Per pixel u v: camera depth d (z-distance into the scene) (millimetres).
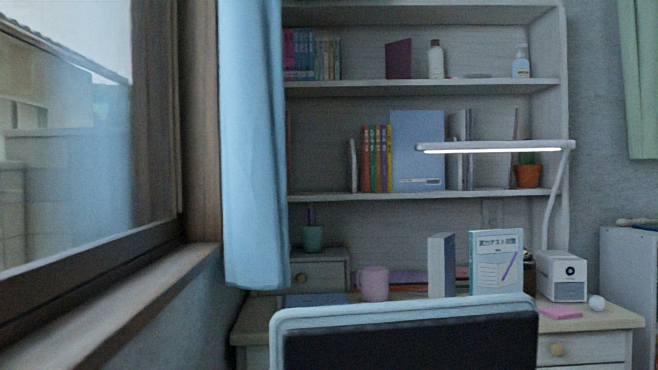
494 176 1763
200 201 1129
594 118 1810
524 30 1749
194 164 1126
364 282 1431
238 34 940
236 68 946
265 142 958
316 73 1587
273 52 976
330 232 1752
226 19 951
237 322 1269
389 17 1639
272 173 964
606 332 1227
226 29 954
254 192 958
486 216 1760
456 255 1769
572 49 1799
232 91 957
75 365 404
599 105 1809
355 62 1734
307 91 1601
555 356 1224
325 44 1588
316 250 1626
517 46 1699
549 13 1589
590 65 1803
